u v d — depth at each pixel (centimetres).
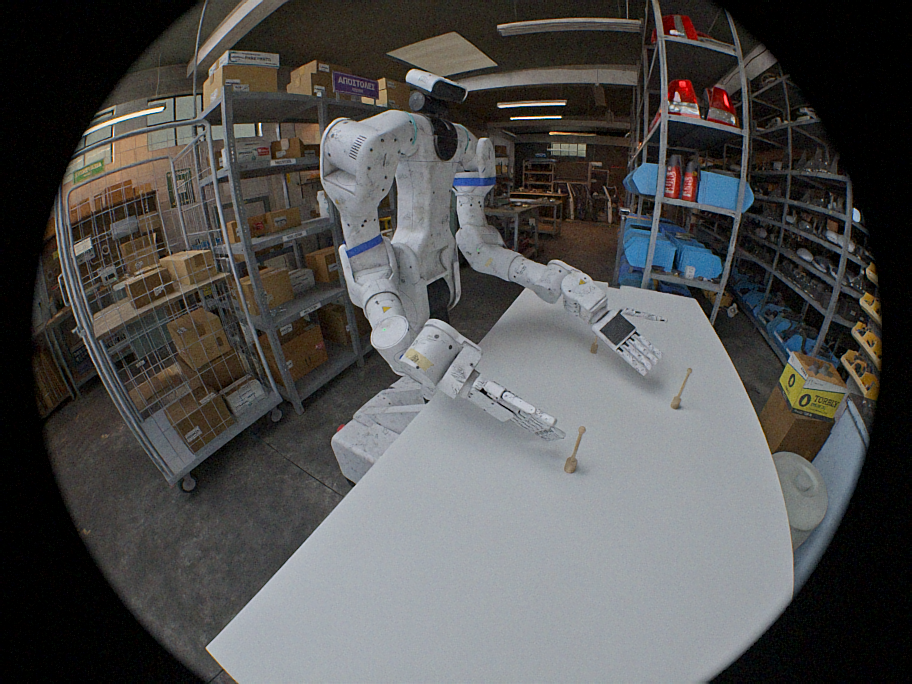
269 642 24.1
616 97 603.3
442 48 394.8
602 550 36.6
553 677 22.0
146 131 67.0
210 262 123.4
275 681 19.2
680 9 111.7
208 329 141.4
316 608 30.0
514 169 1230.5
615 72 409.9
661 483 45.1
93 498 90.9
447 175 72.5
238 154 114.0
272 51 281.0
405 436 59.6
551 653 24.9
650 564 33.1
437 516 44.0
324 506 122.7
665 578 30.6
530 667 23.7
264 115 143.4
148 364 230.2
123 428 149.6
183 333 128.8
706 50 109.6
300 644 25.0
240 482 129.4
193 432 118.8
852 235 263.7
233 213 363.3
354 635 27.4
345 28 274.8
